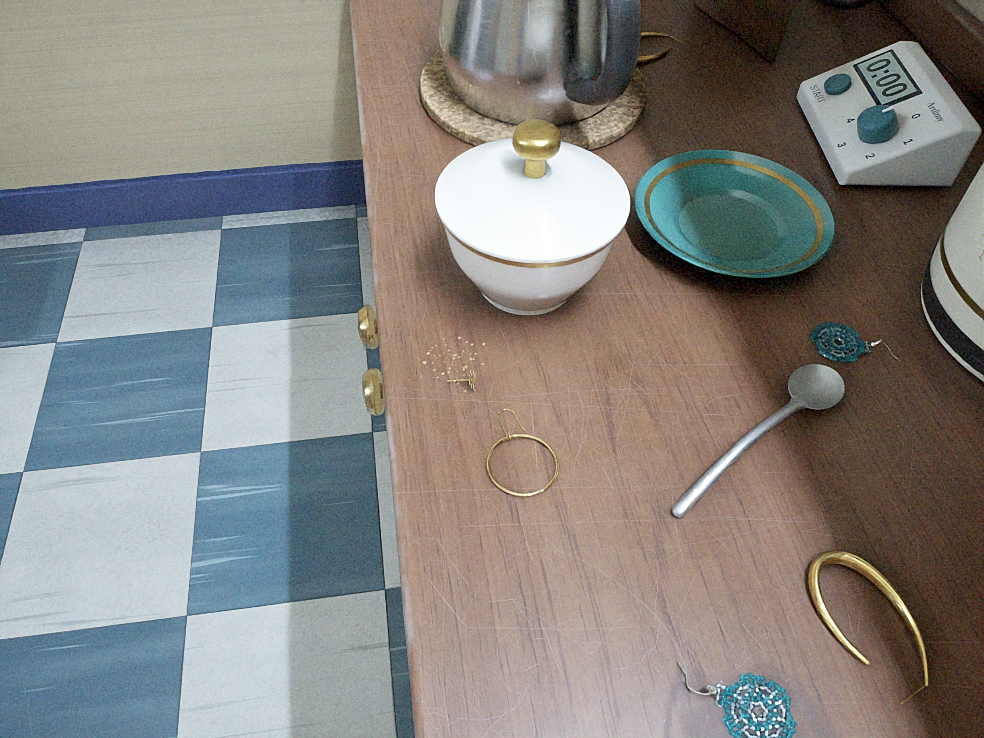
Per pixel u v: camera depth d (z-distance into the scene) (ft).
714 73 1.852
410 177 1.563
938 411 1.218
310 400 4.725
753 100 1.781
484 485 1.113
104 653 3.721
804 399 1.216
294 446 4.511
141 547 4.080
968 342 1.235
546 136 1.134
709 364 1.268
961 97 1.819
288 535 4.149
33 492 4.270
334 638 3.802
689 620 0.992
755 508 1.099
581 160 1.240
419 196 1.525
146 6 4.602
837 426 1.194
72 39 4.675
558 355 1.272
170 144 5.322
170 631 3.800
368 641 3.797
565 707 0.921
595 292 1.367
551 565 1.037
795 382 1.230
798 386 1.230
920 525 1.087
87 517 4.183
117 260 5.468
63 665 3.677
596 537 1.065
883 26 2.035
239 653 3.741
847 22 2.042
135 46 4.773
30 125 5.048
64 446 4.468
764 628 0.988
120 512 4.208
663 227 1.431
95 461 4.409
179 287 5.312
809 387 1.236
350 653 3.757
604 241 1.164
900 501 1.111
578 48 1.496
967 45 1.820
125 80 4.926
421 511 1.084
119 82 4.930
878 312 1.354
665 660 0.959
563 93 1.555
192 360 4.902
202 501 4.265
